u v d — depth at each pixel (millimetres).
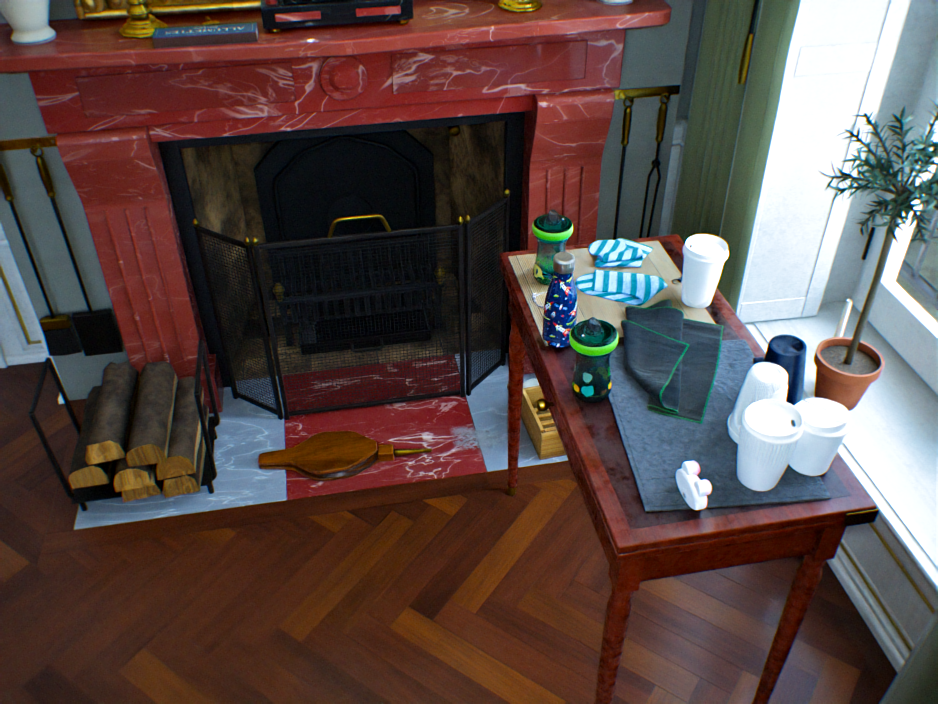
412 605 2140
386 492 2433
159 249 2364
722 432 1512
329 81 2139
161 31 1916
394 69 2152
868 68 2078
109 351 2616
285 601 2153
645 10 2076
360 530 2327
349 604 2144
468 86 2213
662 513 1375
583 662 2014
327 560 2250
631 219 2715
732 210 2261
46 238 2403
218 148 2716
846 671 1990
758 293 2460
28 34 1920
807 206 2301
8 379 2835
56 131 2102
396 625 2096
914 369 2285
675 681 1974
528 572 2214
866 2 1980
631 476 1438
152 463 2249
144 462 2243
